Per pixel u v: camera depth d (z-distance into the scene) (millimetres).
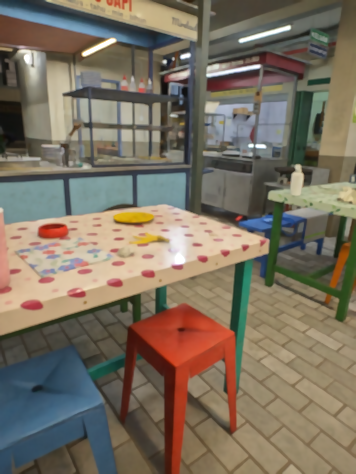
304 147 7149
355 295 2324
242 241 1132
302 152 7227
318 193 2221
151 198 2524
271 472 1063
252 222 2543
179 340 1031
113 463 842
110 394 1362
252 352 1665
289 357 1636
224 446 1147
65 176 2052
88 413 765
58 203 2077
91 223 1284
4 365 1503
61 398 786
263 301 2199
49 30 3792
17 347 1633
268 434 1202
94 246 1016
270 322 1947
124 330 1816
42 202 2013
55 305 709
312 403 1352
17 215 1940
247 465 1083
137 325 1103
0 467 665
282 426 1238
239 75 4447
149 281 861
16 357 1559
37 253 939
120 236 1136
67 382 837
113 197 2315
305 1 3489
